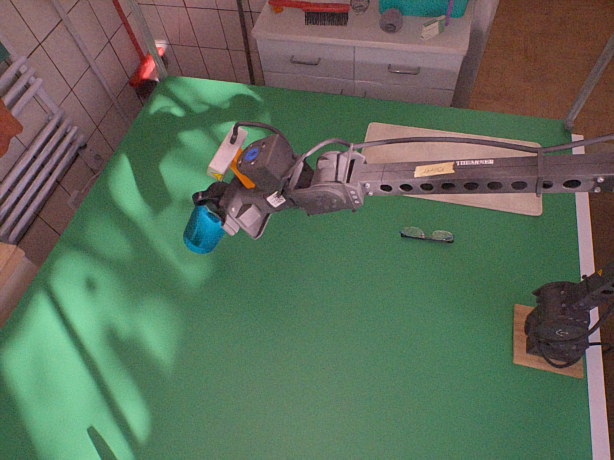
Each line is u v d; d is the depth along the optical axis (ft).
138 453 2.837
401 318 3.163
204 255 3.593
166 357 3.162
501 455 2.652
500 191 1.745
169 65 7.481
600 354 2.920
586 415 2.726
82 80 5.767
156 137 4.378
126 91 6.668
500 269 3.297
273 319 3.245
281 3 4.819
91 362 3.192
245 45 6.146
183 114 4.524
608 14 8.808
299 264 3.471
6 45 4.375
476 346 3.010
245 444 2.810
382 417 2.823
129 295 3.457
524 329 2.916
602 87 7.751
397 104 4.327
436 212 3.617
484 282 3.253
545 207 3.551
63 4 5.262
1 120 4.368
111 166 4.220
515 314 3.074
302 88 5.535
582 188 1.620
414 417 2.807
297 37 4.868
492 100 7.818
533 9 9.108
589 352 2.933
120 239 3.753
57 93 5.402
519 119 4.081
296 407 2.902
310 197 1.991
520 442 2.680
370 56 4.882
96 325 3.345
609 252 6.071
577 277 3.210
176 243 3.680
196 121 4.451
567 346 2.650
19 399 3.093
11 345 3.319
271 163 1.933
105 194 4.038
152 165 4.180
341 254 3.486
